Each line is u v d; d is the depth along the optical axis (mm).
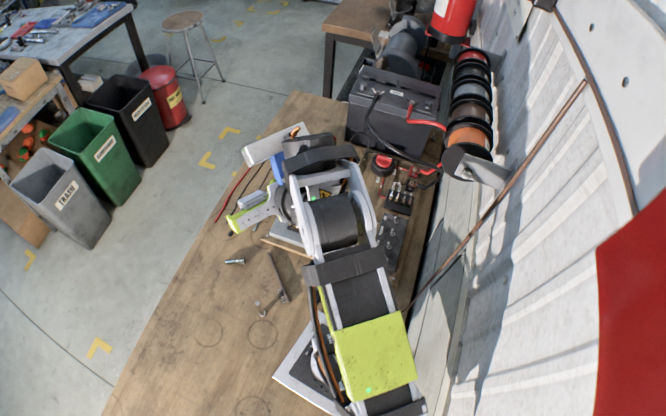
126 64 2925
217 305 781
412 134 985
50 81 1495
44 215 1511
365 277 319
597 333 172
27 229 1627
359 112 992
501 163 506
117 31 3382
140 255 1785
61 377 1322
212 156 2236
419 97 960
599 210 216
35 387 1252
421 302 746
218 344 725
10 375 1249
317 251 317
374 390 288
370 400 288
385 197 966
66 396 1269
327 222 318
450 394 380
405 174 1024
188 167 2173
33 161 1484
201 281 814
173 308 767
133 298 1635
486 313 383
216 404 645
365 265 318
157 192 2045
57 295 1586
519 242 344
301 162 349
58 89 1550
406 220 887
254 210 454
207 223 912
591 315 187
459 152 458
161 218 1936
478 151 443
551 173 321
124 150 1826
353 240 331
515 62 535
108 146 1678
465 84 545
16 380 1243
